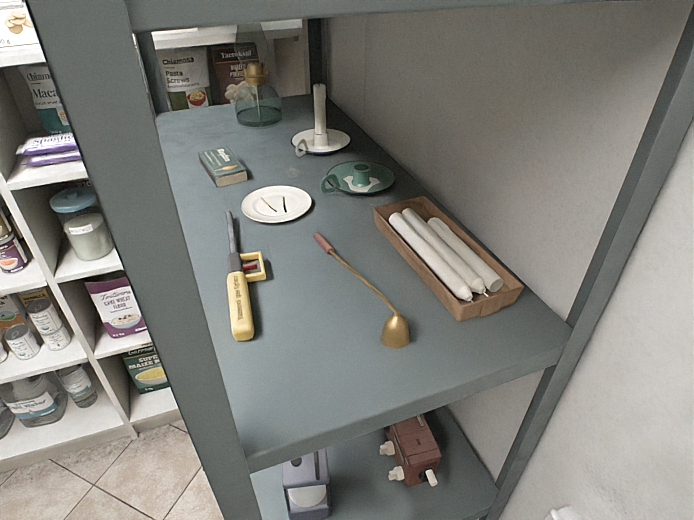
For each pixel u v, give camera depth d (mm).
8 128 1200
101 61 184
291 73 1348
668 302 414
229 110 1066
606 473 537
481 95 602
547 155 516
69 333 1581
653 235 413
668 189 390
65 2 168
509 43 531
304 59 1202
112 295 1456
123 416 1727
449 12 624
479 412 803
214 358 306
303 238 657
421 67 726
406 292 567
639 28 380
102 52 182
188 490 1665
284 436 413
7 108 1223
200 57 1329
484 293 545
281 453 411
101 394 1852
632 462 495
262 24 1175
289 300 555
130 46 184
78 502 1624
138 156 211
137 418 1766
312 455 678
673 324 413
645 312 439
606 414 517
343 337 508
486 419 784
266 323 524
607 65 417
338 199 744
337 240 654
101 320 1632
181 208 722
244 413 431
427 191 765
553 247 540
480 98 605
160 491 1660
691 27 328
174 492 1658
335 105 1092
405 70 777
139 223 231
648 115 391
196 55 1322
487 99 592
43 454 1725
